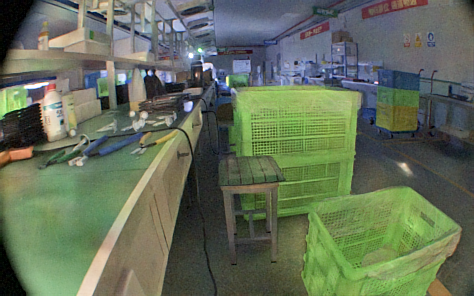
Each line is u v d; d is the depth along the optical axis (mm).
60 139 643
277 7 6790
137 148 476
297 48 10168
